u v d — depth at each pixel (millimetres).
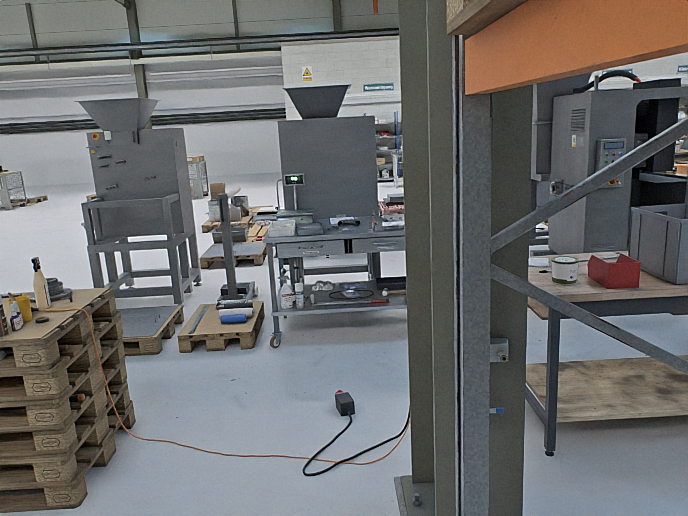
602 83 15994
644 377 3136
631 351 3964
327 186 4944
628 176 4402
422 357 2450
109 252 5761
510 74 877
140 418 3419
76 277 7022
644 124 4630
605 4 569
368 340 4437
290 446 3024
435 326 1741
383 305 4343
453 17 1009
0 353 2586
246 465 2876
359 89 15932
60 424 2514
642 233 2834
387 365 3961
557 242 5060
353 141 4854
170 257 5414
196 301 5730
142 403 3609
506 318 1738
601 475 2639
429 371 2466
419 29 2129
